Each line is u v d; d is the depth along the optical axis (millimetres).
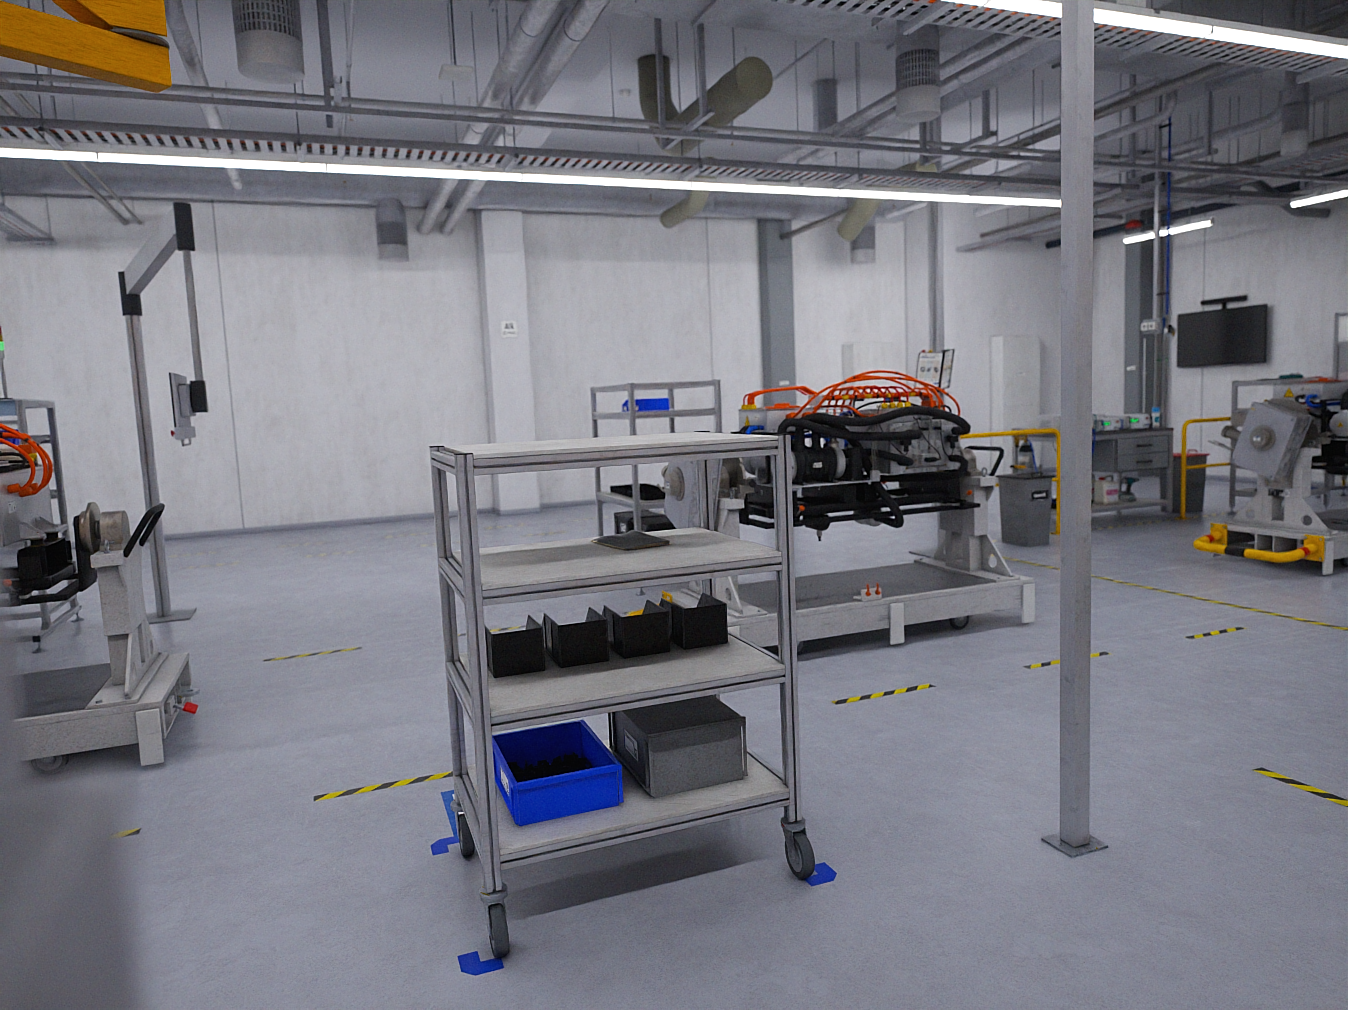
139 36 2509
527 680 2483
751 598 4957
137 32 2487
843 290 13526
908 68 5816
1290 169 8777
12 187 9017
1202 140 8860
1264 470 6336
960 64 6056
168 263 10315
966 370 13369
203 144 6236
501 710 2246
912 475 5028
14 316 9830
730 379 12978
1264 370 11298
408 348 11342
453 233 11422
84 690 3773
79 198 9954
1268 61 5494
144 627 3993
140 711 3561
